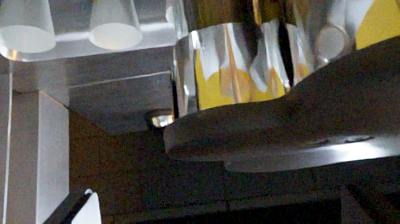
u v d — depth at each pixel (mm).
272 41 116
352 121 106
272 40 116
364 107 93
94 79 615
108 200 1984
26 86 614
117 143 2071
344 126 111
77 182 2035
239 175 1935
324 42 90
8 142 527
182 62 120
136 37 406
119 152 2054
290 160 167
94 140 2093
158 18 459
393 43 75
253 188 1908
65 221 104
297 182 1890
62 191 665
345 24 85
